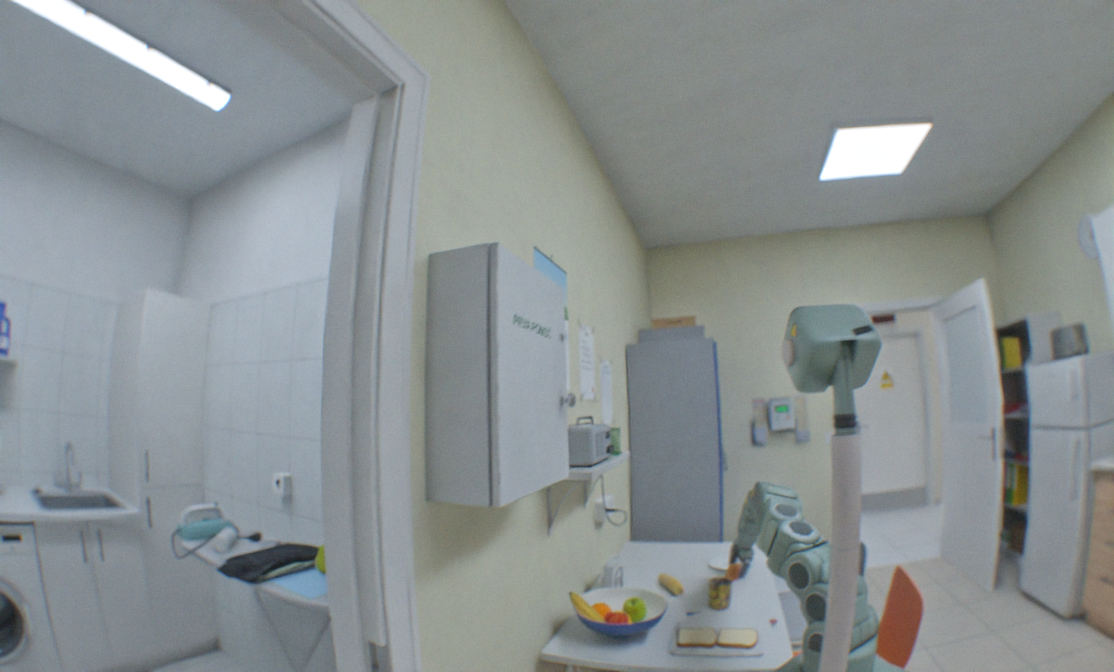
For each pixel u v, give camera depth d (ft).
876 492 13.629
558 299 3.533
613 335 7.556
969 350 7.519
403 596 2.120
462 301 2.632
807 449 10.171
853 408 2.090
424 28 2.864
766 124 6.644
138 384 5.518
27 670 2.363
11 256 4.346
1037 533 4.700
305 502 5.318
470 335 2.572
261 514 5.645
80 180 5.620
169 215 7.626
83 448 5.457
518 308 2.805
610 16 4.653
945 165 7.014
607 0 4.406
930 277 9.506
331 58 2.210
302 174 6.536
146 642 4.415
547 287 3.327
